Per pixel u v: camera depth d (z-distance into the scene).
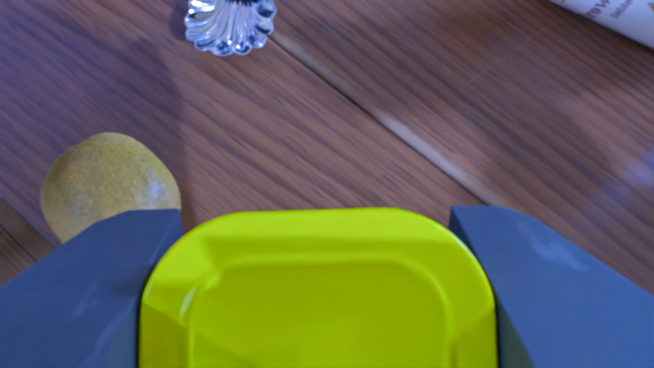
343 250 0.075
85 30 0.247
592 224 0.225
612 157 0.235
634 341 0.067
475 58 0.249
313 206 0.223
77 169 0.181
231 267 0.074
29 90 0.236
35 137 0.229
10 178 0.223
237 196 0.223
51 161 0.226
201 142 0.231
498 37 0.253
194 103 0.236
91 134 0.230
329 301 0.074
